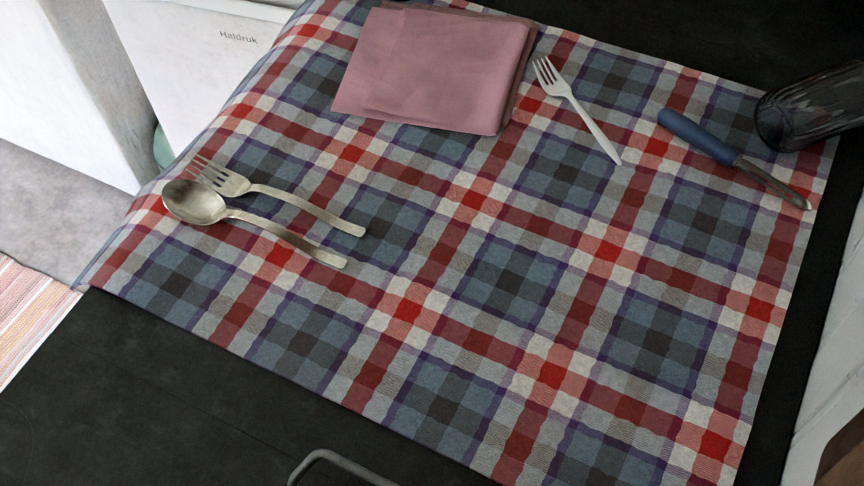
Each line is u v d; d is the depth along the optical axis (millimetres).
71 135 1844
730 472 623
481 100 833
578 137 812
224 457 652
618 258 732
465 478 634
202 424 669
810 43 876
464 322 701
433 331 701
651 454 634
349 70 874
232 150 822
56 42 1527
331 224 762
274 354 696
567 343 686
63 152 1957
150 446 660
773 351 676
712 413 644
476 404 663
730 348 680
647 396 656
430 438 649
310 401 675
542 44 888
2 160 2041
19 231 1916
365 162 808
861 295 614
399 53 877
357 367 685
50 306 1792
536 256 738
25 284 1827
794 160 784
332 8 933
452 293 717
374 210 775
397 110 831
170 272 744
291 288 732
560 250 740
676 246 736
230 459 651
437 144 814
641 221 752
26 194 1977
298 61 885
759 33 888
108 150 1815
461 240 751
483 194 780
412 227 762
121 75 1703
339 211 777
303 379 681
